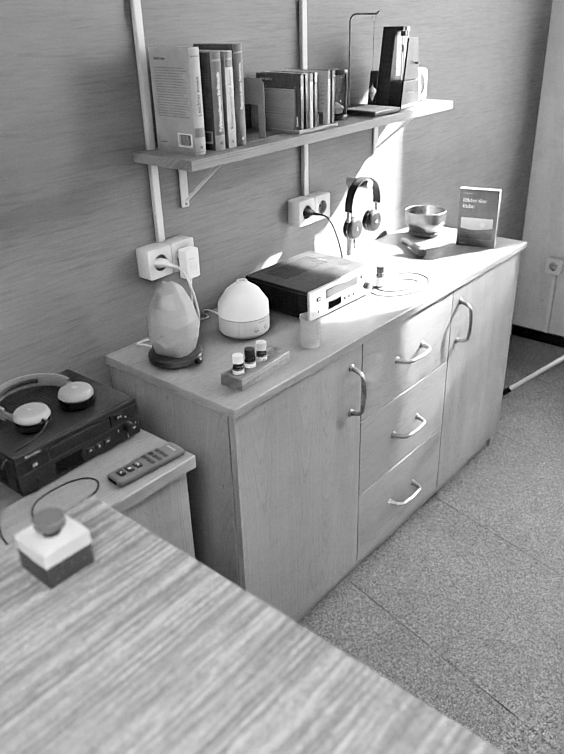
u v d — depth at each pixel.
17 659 0.820
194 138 1.530
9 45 1.331
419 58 2.364
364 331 1.785
